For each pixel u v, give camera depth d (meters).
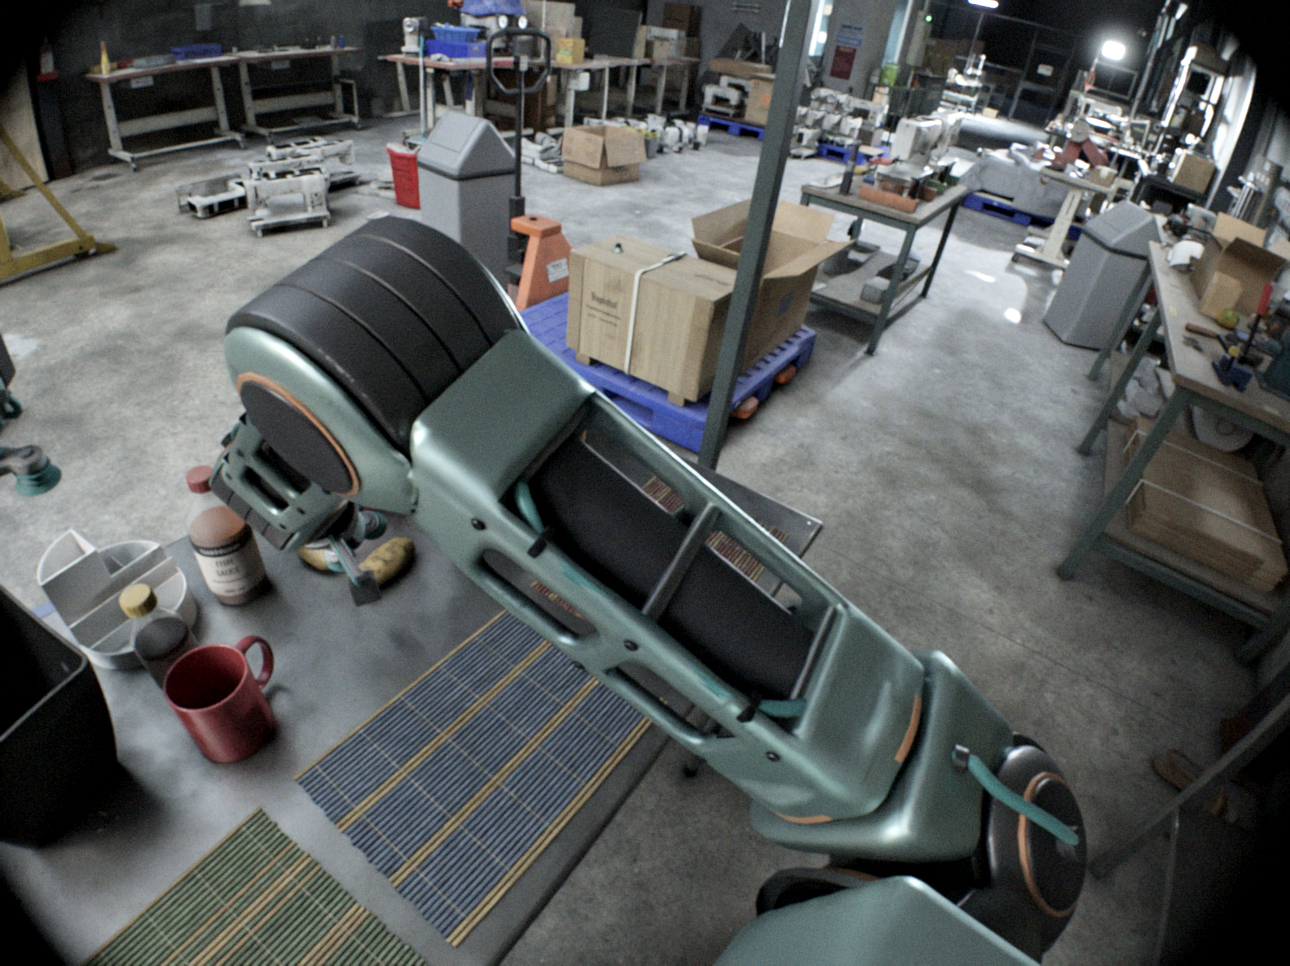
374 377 0.212
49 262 3.163
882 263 3.861
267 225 3.716
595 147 5.132
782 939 0.216
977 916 0.232
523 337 0.252
